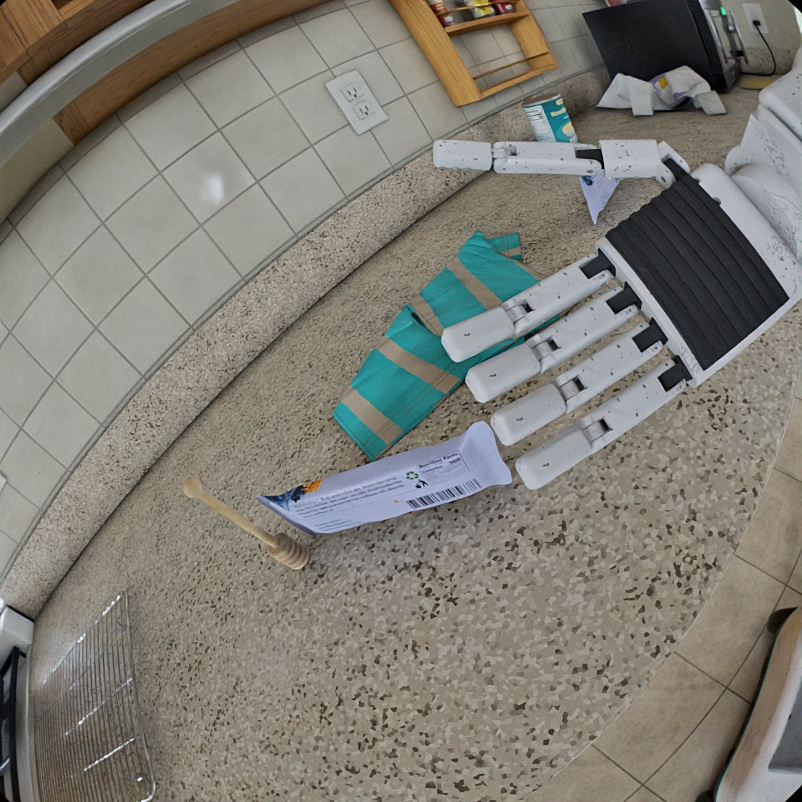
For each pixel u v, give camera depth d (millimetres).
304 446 369
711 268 120
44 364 414
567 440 142
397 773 137
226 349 563
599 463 209
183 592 311
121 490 528
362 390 366
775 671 325
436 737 146
